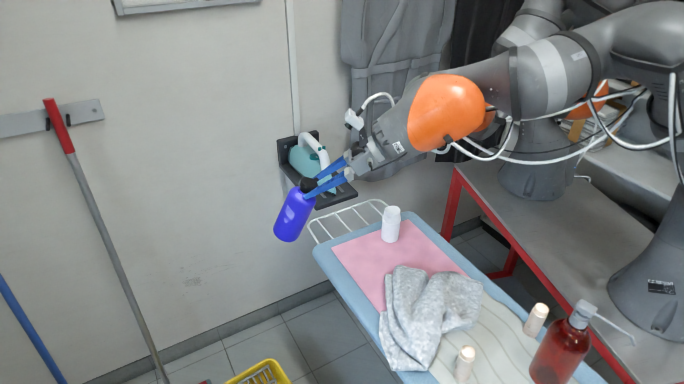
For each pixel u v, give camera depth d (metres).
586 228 1.340
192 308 1.772
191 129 1.354
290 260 1.926
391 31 1.433
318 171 1.433
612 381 1.816
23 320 1.279
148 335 1.478
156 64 1.199
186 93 1.286
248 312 1.968
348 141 1.724
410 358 0.908
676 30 0.648
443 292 0.996
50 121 1.125
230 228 1.650
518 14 1.007
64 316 1.479
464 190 2.357
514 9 1.690
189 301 1.742
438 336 0.922
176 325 1.776
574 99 0.733
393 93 1.583
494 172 1.605
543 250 1.255
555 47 0.707
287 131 1.546
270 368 1.634
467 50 1.671
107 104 1.189
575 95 0.722
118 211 1.375
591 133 1.849
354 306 1.046
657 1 0.711
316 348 1.932
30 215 1.241
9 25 0.991
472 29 1.633
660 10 0.677
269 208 1.697
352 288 1.091
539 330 0.961
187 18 1.177
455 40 1.616
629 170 1.756
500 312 1.031
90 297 1.492
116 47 1.127
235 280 1.814
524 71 0.710
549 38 0.731
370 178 1.778
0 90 1.048
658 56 0.667
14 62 1.033
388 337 0.967
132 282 1.549
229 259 1.732
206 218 1.567
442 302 0.970
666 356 0.969
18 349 1.455
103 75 1.146
